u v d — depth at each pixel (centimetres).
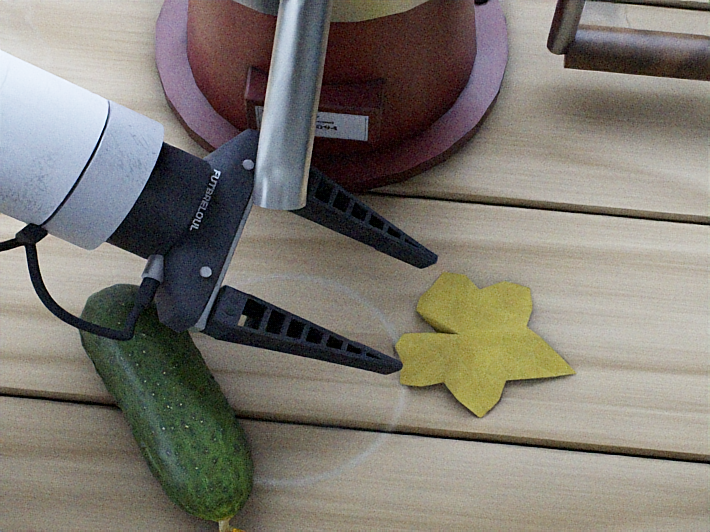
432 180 96.0
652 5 101.0
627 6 100.4
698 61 94.0
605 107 97.9
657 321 93.0
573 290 93.6
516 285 93.3
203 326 84.3
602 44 94.0
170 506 88.8
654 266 94.2
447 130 95.4
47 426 90.4
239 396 91.1
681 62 94.1
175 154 84.1
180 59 96.9
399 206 95.4
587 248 94.6
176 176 83.2
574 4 89.5
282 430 90.4
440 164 96.4
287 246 94.4
